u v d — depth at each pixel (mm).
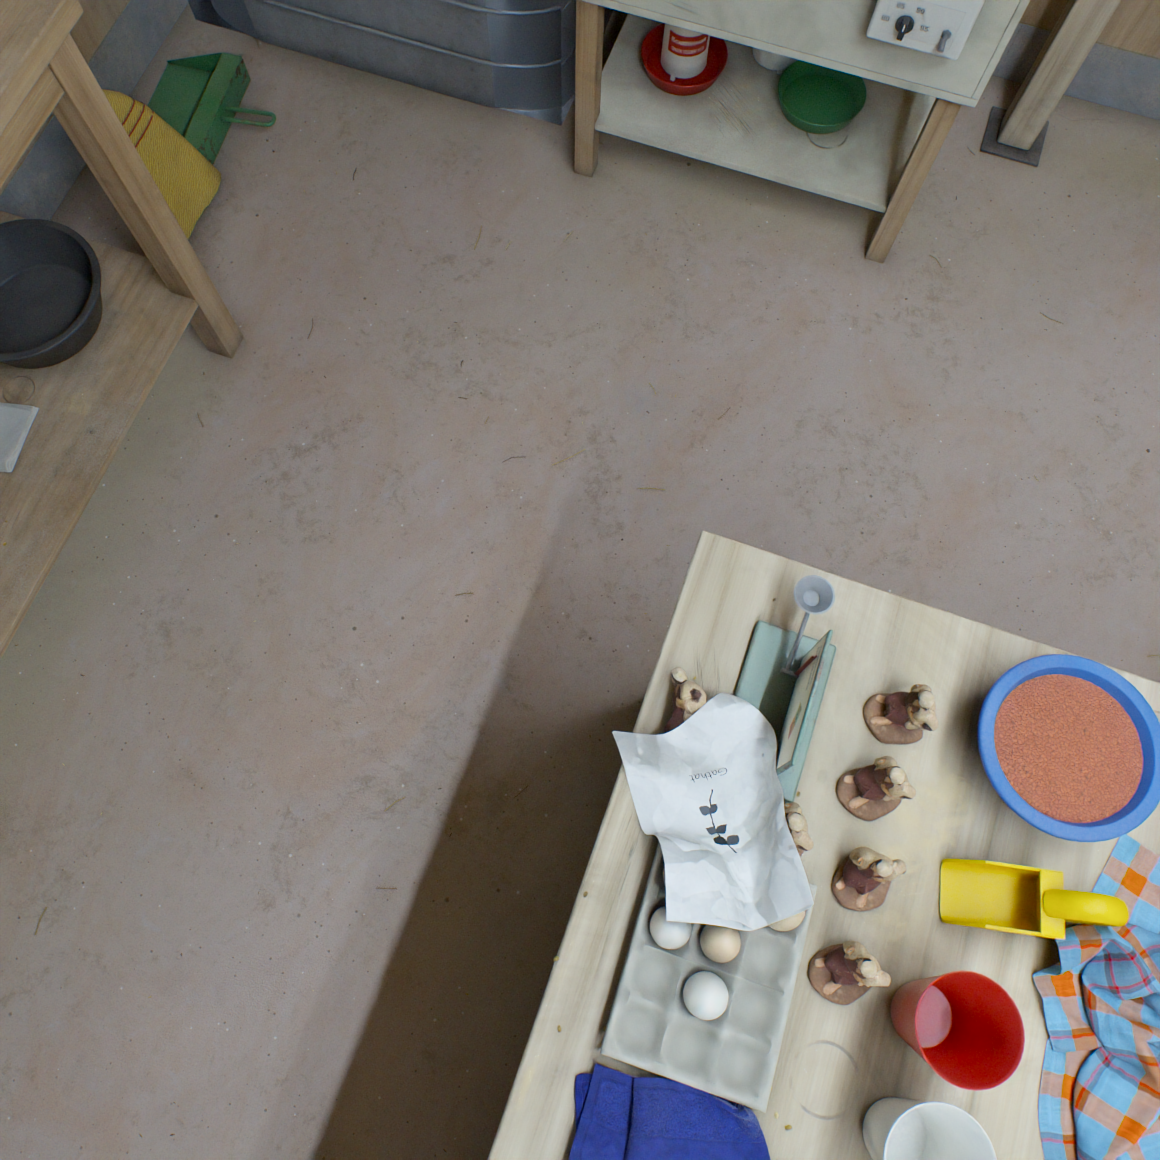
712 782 1002
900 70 1724
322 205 2264
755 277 2196
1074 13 1963
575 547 1992
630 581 1968
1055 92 2133
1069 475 2038
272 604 1956
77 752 1863
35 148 2142
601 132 2328
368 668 1913
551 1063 929
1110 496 2023
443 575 1974
